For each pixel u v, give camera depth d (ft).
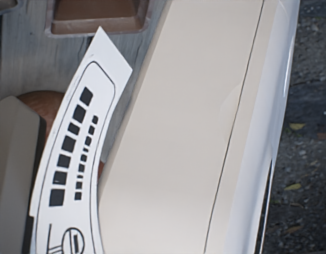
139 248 0.545
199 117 0.608
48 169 0.484
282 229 10.755
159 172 0.571
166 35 0.670
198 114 0.610
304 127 8.771
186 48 0.660
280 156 9.205
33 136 0.516
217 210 0.550
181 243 0.543
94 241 0.513
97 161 0.516
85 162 0.507
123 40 2.583
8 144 0.499
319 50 7.741
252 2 0.701
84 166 0.506
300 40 7.568
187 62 0.648
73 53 2.589
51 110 2.659
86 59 0.489
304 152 9.213
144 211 0.552
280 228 10.691
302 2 7.120
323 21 7.427
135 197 0.557
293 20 0.787
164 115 0.609
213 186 0.563
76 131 0.496
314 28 7.463
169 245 0.543
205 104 0.617
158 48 0.659
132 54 2.647
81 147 0.502
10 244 0.459
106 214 0.552
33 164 0.503
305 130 8.824
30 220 0.479
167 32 0.673
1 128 0.516
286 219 10.544
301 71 7.975
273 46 0.670
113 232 0.548
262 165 0.629
